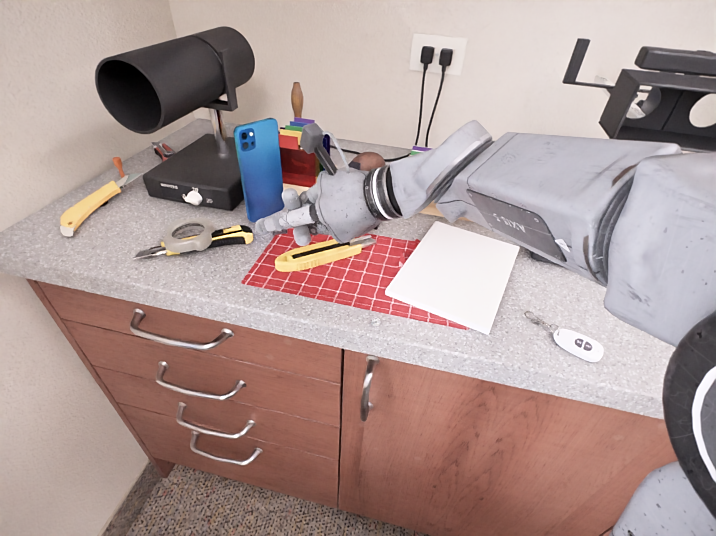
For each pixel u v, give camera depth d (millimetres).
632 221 172
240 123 1020
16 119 611
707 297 149
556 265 622
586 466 632
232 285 543
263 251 605
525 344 491
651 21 708
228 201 674
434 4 766
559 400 544
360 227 438
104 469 956
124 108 565
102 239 606
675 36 714
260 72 925
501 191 256
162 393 819
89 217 650
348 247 598
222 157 754
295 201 479
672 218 158
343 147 938
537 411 571
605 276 200
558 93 813
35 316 704
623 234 175
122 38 773
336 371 623
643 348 497
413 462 758
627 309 184
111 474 984
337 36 840
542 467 664
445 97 868
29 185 650
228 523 1107
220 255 593
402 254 587
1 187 608
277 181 662
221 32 669
